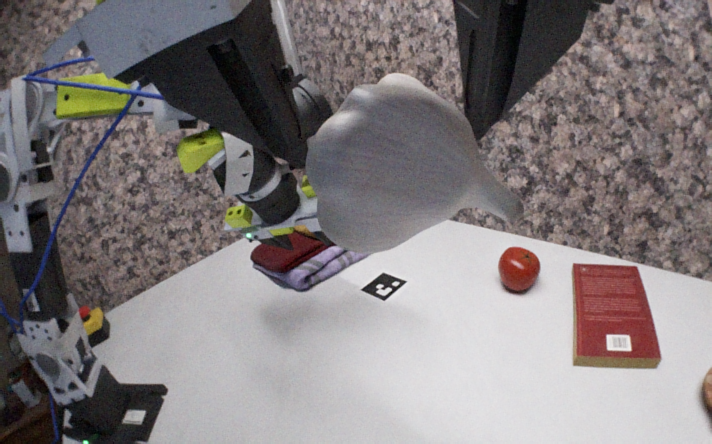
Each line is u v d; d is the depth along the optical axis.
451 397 0.286
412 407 0.287
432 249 0.566
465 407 0.270
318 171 0.078
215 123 0.084
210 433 0.285
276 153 0.102
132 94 0.205
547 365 0.282
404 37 0.522
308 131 0.309
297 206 0.372
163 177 0.661
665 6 0.186
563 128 0.388
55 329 0.218
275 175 0.323
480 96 0.086
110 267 0.596
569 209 0.434
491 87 0.086
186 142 0.260
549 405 0.238
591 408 0.214
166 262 0.698
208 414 0.312
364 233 0.086
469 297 0.424
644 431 0.162
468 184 0.084
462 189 0.084
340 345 0.398
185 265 0.735
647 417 0.172
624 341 0.246
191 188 0.715
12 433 0.378
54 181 0.225
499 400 0.265
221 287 0.608
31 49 0.340
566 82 0.352
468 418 0.257
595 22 0.274
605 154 0.352
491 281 0.442
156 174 0.647
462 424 0.253
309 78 0.801
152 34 0.053
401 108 0.075
